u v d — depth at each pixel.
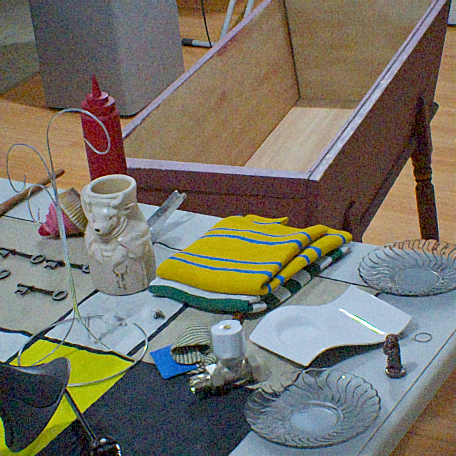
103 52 4.170
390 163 2.526
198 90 2.473
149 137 2.288
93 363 1.556
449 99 4.133
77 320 1.652
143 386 1.504
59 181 3.865
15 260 1.816
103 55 4.175
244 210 2.089
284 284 1.665
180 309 1.651
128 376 1.525
